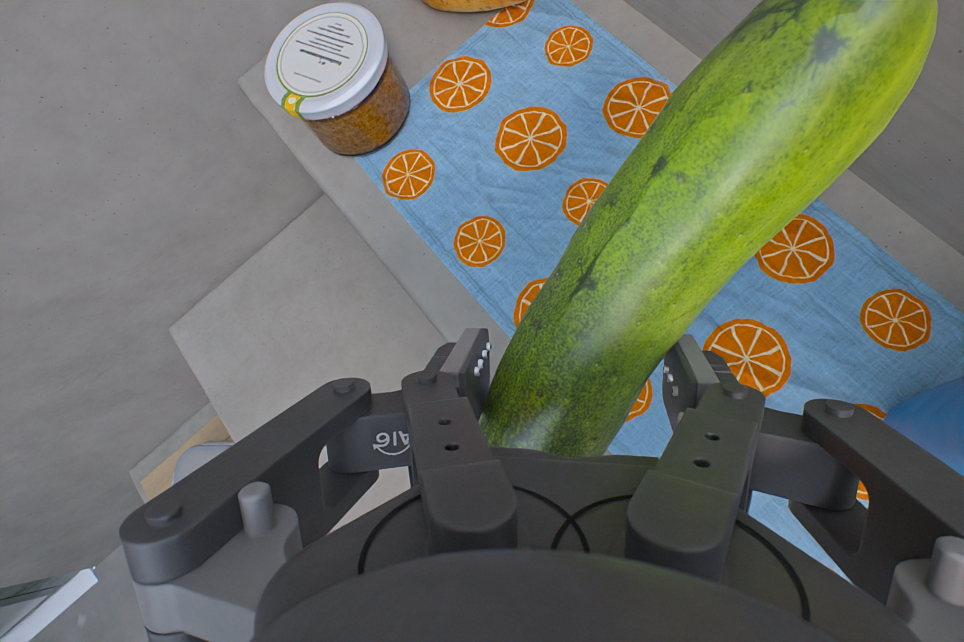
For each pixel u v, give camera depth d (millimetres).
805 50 118
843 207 325
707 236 128
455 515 71
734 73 124
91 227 472
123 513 879
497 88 395
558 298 144
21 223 430
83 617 936
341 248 598
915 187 299
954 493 84
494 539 69
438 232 376
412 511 85
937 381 292
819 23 118
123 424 706
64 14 349
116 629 918
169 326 626
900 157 293
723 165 123
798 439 109
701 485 76
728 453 87
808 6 120
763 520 292
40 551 802
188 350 606
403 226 384
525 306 349
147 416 727
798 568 72
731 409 112
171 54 409
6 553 750
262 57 458
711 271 134
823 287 315
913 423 246
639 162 137
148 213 498
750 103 121
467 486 77
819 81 117
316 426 109
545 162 372
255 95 442
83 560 909
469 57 407
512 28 405
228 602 77
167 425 774
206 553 84
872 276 311
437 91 405
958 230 296
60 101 385
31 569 823
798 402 302
